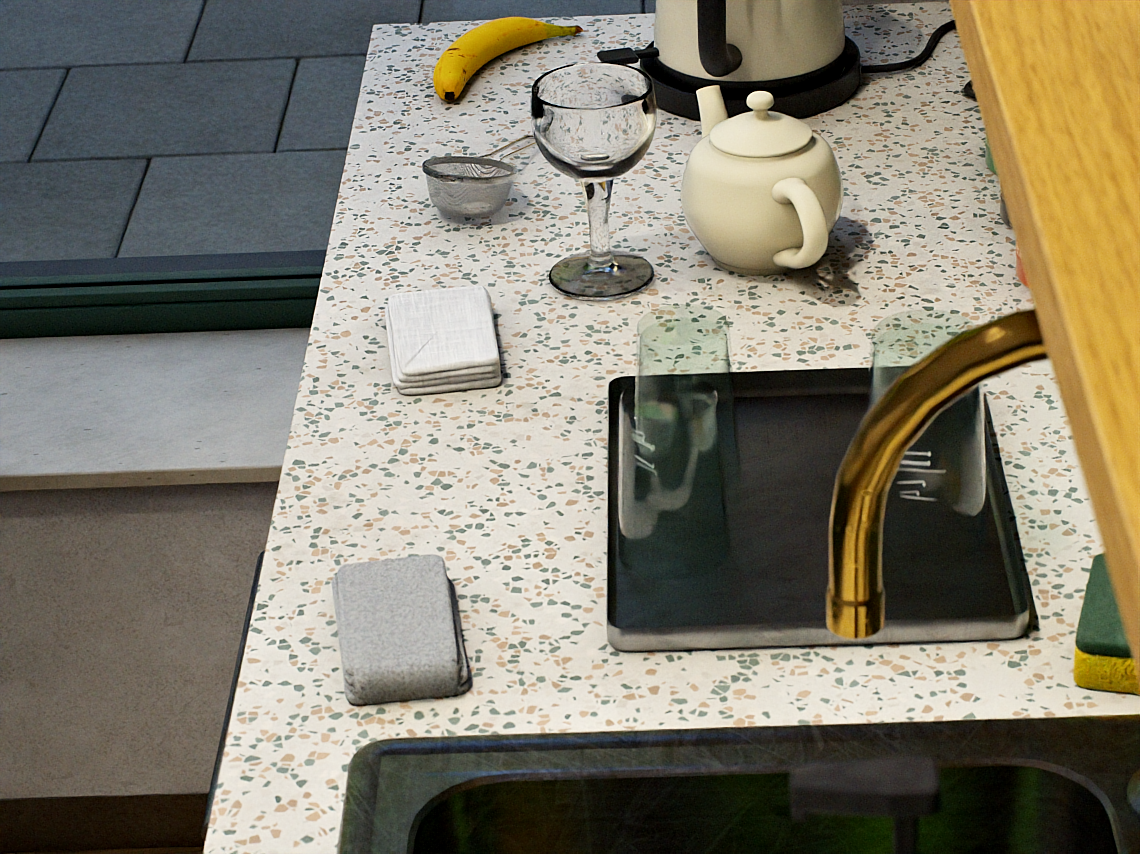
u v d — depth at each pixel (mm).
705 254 2051
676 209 2120
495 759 1521
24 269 3142
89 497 2759
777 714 1549
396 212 2140
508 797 1514
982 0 1156
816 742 1521
